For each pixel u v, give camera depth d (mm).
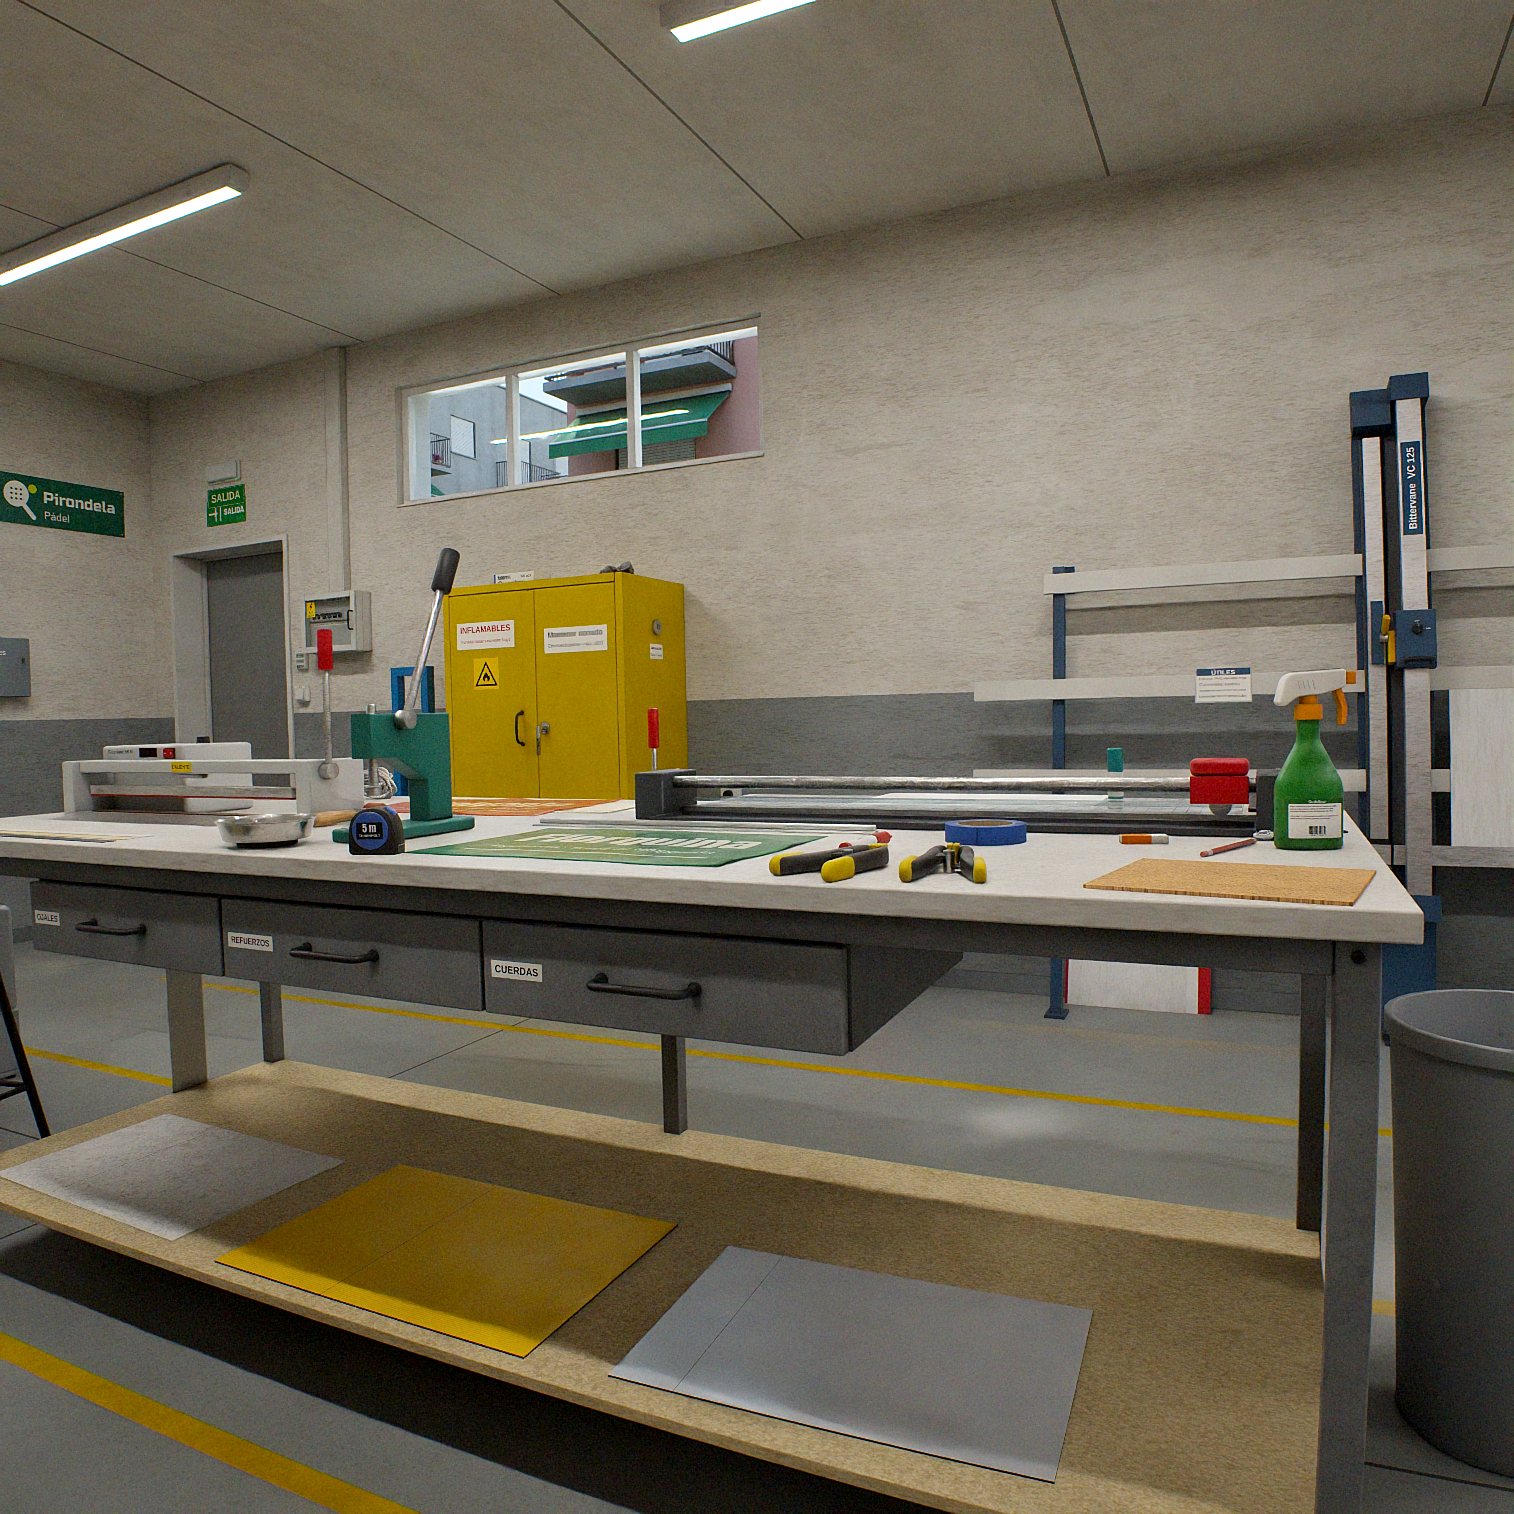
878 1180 2086
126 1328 1897
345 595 5376
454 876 1388
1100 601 3942
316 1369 1779
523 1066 3394
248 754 2411
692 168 3767
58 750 5673
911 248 4184
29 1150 2271
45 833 1921
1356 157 3508
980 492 4114
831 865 1184
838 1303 1639
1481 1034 1676
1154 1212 1908
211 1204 2009
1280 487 3665
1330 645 3621
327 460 5482
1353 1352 987
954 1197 2001
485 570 5135
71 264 4316
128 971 4784
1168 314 3793
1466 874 3472
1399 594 3395
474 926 1405
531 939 1367
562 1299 1665
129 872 1729
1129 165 3780
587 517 4877
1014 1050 3435
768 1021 1229
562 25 2930
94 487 5847
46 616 5613
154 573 6177
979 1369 1456
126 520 6030
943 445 4167
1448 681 3321
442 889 1443
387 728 1705
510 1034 3745
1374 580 3394
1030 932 1110
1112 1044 3461
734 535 4566
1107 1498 1198
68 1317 1929
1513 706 3236
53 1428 1605
